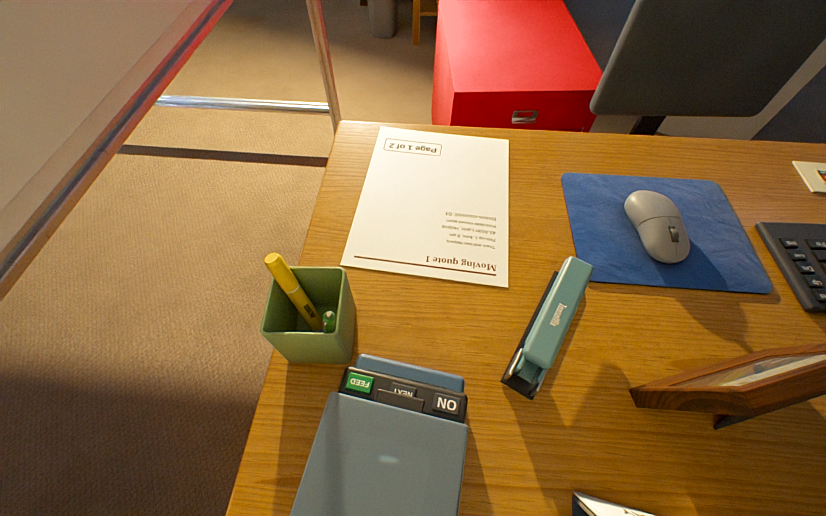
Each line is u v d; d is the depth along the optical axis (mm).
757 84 817
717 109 869
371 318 432
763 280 449
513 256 477
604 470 345
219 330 1200
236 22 2342
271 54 2126
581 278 399
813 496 332
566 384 388
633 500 332
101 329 1207
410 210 520
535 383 364
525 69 1025
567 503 331
